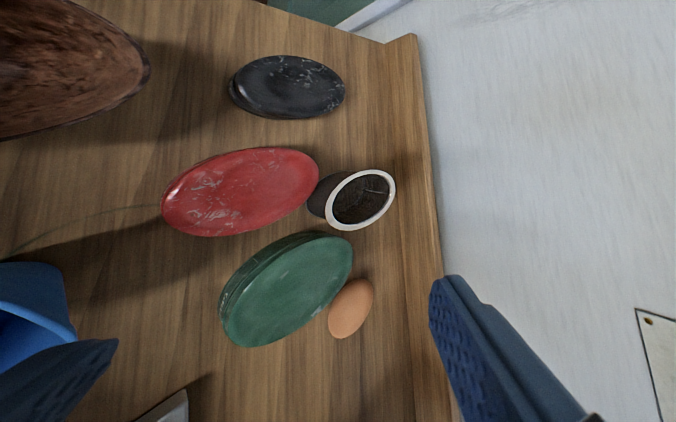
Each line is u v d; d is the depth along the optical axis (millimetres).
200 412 153
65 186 131
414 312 291
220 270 173
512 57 274
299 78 214
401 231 314
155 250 151
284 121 228
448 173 319
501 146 275
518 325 249
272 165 184
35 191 124
